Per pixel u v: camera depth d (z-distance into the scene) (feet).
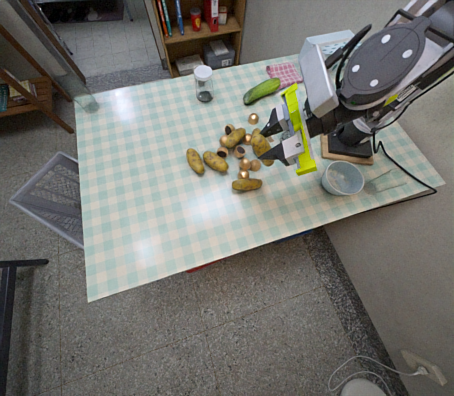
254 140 1.021
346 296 3.530
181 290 3.501
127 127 1.754
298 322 3.365
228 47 5.045
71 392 2.961
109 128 1.745
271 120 1.005
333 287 3.579
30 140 4.569
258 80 2.008
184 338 3.241
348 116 0.754
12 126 4.701
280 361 3.161
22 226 3.844
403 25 0.480
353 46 0.597
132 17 6.369
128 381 3.024
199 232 1.428
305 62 0.669
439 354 2.179
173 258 1.358
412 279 2.232
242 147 1.625
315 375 3.106
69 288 3.470
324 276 3.644
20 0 3.483
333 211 1.512
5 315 2.707
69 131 4.578
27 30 3.815
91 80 5.308
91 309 3.361
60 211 3.510
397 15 0.541
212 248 1.389
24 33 3.842
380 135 1.790
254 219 1.474
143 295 3.458
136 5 6.616
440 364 2.201
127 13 6.441
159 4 3.641
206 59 5.162
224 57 5.039
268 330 3.312
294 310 3.429
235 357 3.166
